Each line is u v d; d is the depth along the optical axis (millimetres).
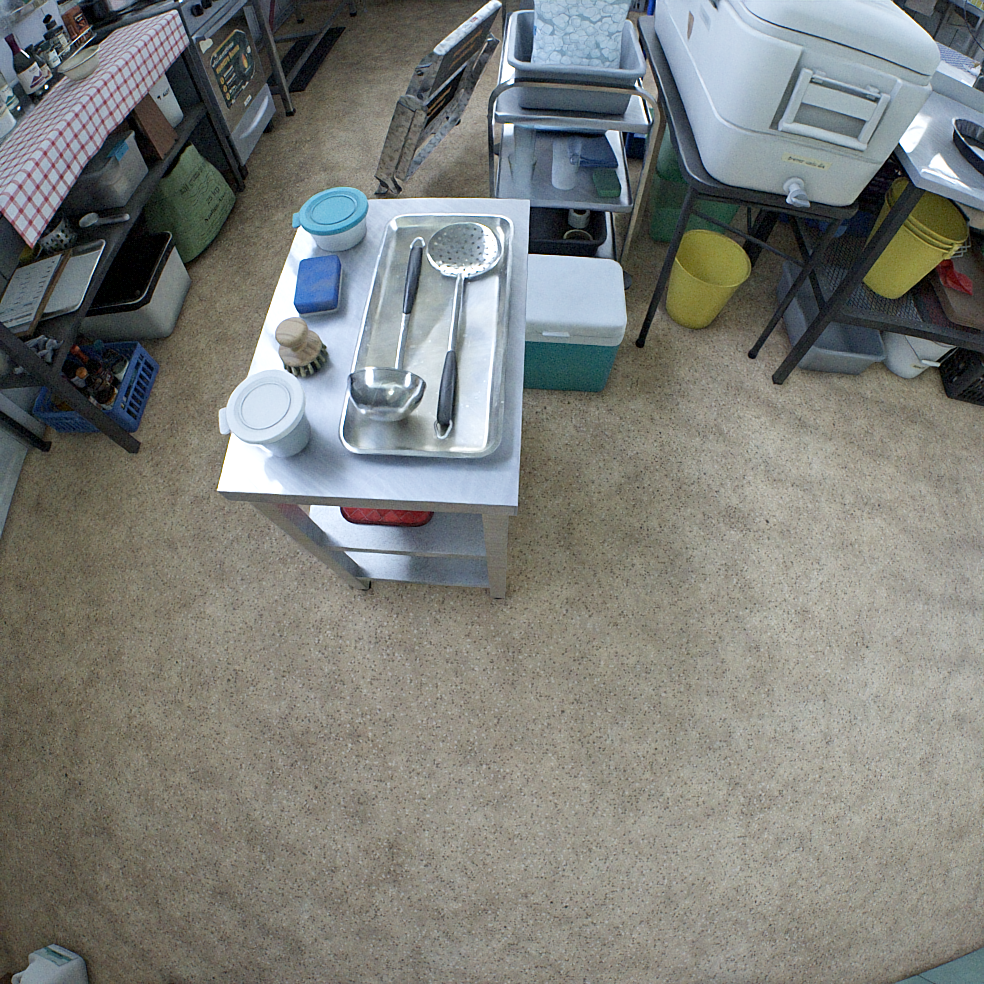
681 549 1486
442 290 832
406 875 1191
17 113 1067
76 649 1384
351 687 1364
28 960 897
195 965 1064
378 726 1328
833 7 600
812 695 1330
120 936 1074
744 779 1260
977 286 1341
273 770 1283
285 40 2380
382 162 1774
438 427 745
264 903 1150
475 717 1337
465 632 1414
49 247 1301
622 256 1559
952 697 1299
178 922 1111
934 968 912
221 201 1889
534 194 1404
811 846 1180
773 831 1204
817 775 1251
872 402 1657
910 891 1095
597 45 1003
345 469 728
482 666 1383
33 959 893
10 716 1296
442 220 874
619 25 956
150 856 1178
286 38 2368
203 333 1780
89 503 1553
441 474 724
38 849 1149
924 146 887
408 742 1314
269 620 1425
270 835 1220
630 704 1342
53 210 1048
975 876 1079
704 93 961
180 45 1340
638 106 1170
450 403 741
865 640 1377
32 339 1203
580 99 1113
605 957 1102
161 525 1524
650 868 1187
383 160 1762
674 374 1687
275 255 1905
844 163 905
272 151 2171
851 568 1454
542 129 1501
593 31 971
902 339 1580
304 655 1393
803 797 1232
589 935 1127
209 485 1569
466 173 2053
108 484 1576
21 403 1568
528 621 1423
